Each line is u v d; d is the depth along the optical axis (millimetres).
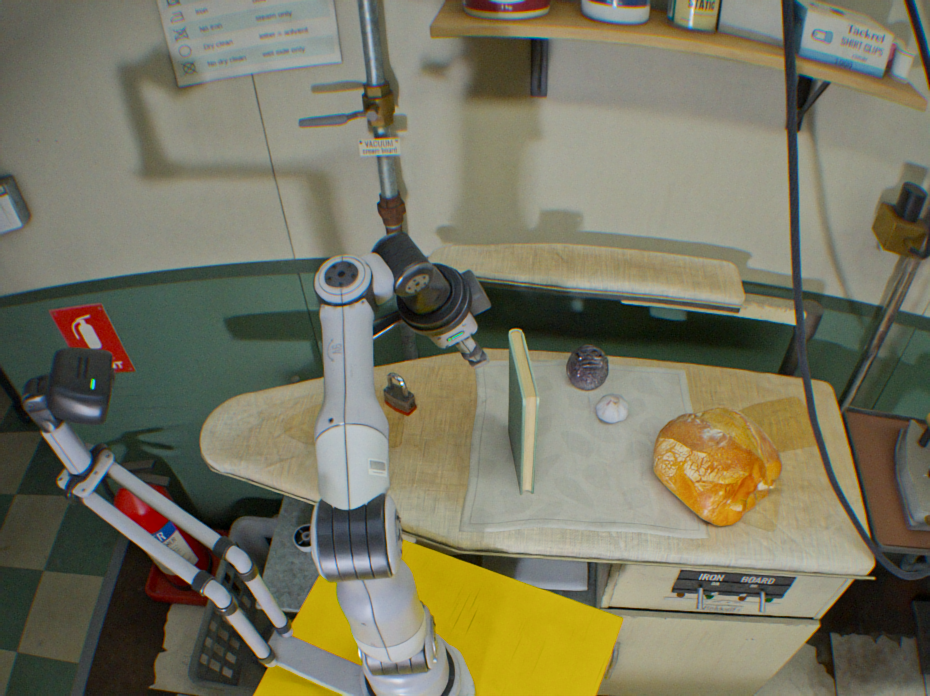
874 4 619
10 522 2149
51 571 2044
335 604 979
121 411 1606
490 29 663
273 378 1487
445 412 1117
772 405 1121
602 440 1083
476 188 1039
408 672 712
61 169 960
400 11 754
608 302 1235
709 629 1224
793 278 745
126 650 1906
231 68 823
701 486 961
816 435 905
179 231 1120
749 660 1341
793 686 1821
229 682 1804
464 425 1103
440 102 896
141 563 2053
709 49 649
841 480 1045
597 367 1089
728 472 948
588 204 1048
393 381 1154
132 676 1869
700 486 961
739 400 1127
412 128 940
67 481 698
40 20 674
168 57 793
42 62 749
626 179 994
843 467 1058
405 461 1070
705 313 1226
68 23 695
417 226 1116
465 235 1128
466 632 955
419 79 860
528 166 993
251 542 1904
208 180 1022
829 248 1040
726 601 1154
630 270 1040
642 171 976
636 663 1390
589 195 1031
